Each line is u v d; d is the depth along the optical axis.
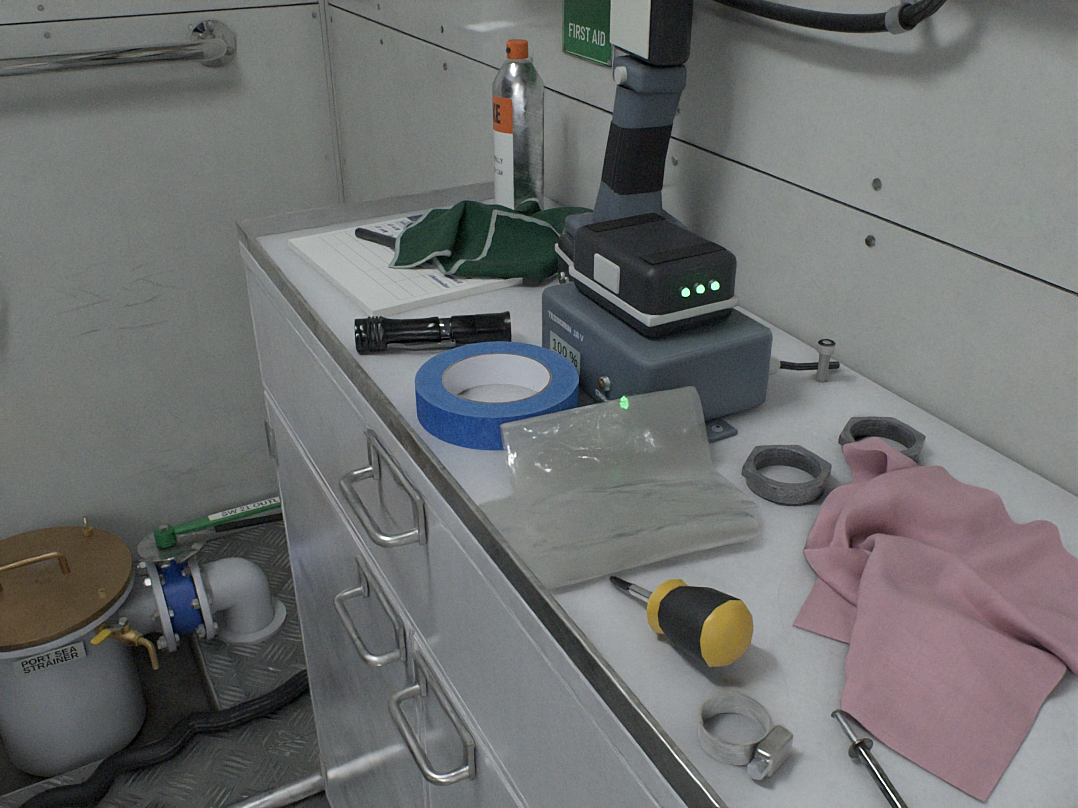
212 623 1.762
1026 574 0.567
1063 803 0.434
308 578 1.175
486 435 0.684
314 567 1.123
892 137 0.711
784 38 0.783
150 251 1.813
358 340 0.809
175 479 2.029
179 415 1.974
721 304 0.705
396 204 1.128
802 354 0.818
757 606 0.547
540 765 0.596
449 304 0.910
